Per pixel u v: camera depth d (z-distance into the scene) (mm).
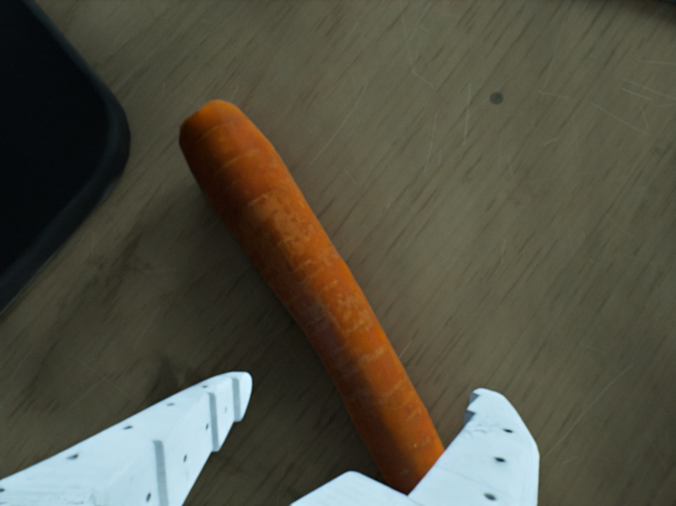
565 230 137
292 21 157
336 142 148
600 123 142
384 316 137
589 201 138
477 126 145
